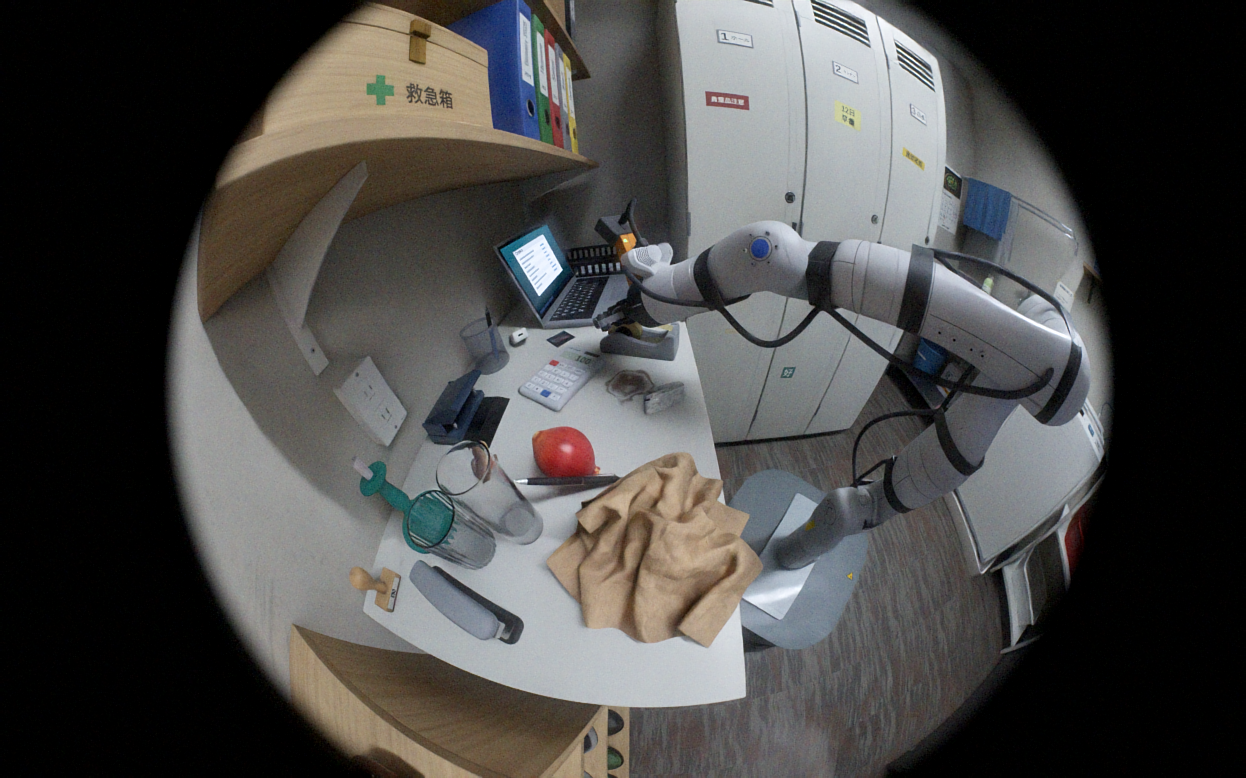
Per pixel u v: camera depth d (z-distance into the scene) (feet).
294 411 0.464
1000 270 0.215
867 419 3.970
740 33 0.663
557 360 1.678
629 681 0.516
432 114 0.352
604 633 0.652
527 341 1.998
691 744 0.999
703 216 1.818
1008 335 0.208
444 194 1.279
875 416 3.990
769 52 0.753
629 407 1.421
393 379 1.086
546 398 1.447
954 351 0.393
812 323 2.420
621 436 1.283
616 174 2.828
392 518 0.908
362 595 0.550
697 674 0.520
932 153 0.854
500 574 0.795
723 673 0.510
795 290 0.782
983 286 2.087
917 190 1.223
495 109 0.706
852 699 0.902
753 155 1.436
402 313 1.132
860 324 2.373
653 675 0.531
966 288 0.299
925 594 1.514
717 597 0.640
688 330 2.540
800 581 1.632
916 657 0.882
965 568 1.385
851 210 1.588
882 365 2.746
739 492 2.388
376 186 0.437
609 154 2.633
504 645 0.583
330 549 0.490
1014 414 1.192
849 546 1.764
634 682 0.513
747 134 1.323
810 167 1.416
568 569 0.776
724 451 3.872
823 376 2.901
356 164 0.222
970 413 0.465
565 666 0.551
